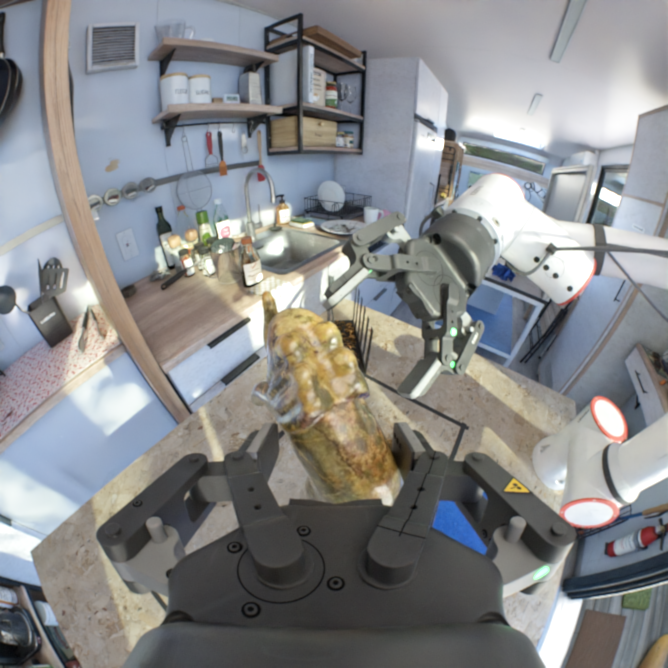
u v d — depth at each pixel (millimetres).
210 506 85
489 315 1904
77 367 474
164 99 528
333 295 168
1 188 264
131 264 800
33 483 337
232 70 703
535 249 218
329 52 786
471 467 81
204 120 760
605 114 704
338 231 1215
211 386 685
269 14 597
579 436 330
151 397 699
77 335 575
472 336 205
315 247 1215
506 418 562
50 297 480
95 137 463
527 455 471
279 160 1198
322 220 1402
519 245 230
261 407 604
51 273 430
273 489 447
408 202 1487
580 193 806
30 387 395
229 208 1093
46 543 219
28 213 383
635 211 601
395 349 775
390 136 1263
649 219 493
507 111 1711
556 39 342
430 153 1504
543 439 473
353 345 780
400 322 883
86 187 526
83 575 209
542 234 209
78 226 265
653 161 381
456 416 580
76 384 452
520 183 3724
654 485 391
